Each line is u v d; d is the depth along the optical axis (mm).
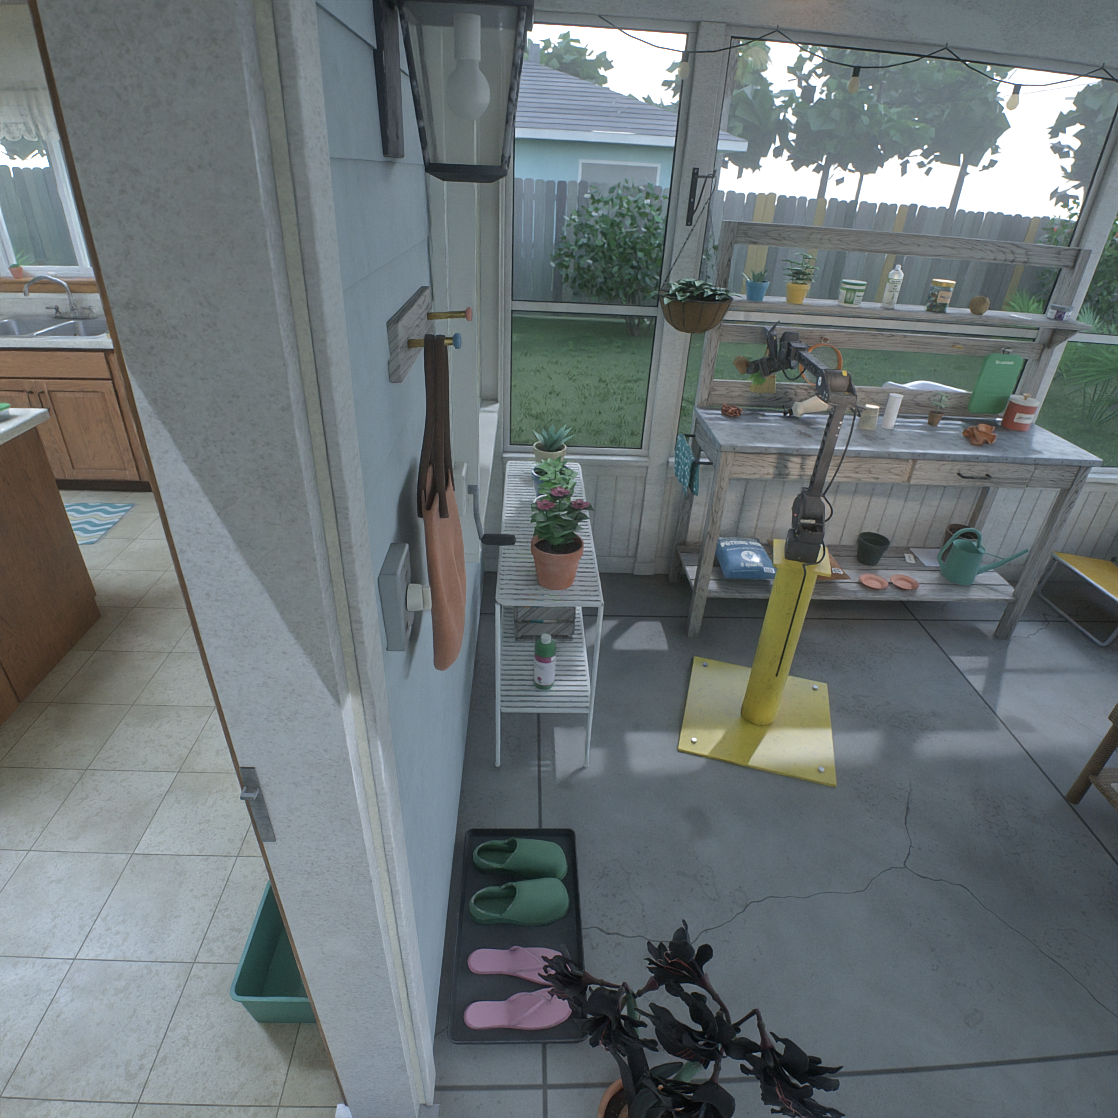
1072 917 1795
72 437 3566
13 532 2271
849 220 8997
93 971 1558
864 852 1967
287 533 617
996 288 9516
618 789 2139
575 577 2015
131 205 472
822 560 2084
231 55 429
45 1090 1336
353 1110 1298
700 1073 1447
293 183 498
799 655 2792
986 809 2120
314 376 578
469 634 2360
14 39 3107
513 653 2343
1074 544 3328
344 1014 1087
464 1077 1420
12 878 1748
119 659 2558
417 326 989
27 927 1636
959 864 1939
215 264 496
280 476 587
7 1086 1335
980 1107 1395
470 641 2439
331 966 1007
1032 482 2550
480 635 2811
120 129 447
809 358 2097
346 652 735
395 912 989
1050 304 2572
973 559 2865
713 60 2228
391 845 905
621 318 9578
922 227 9064
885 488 3123
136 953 1604
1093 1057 1482
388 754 858
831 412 1882
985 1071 1458
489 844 1876
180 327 518
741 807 2097
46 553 2443
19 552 2302
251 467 582
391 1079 1225
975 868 1928
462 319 1387
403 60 885
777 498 3129
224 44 426
